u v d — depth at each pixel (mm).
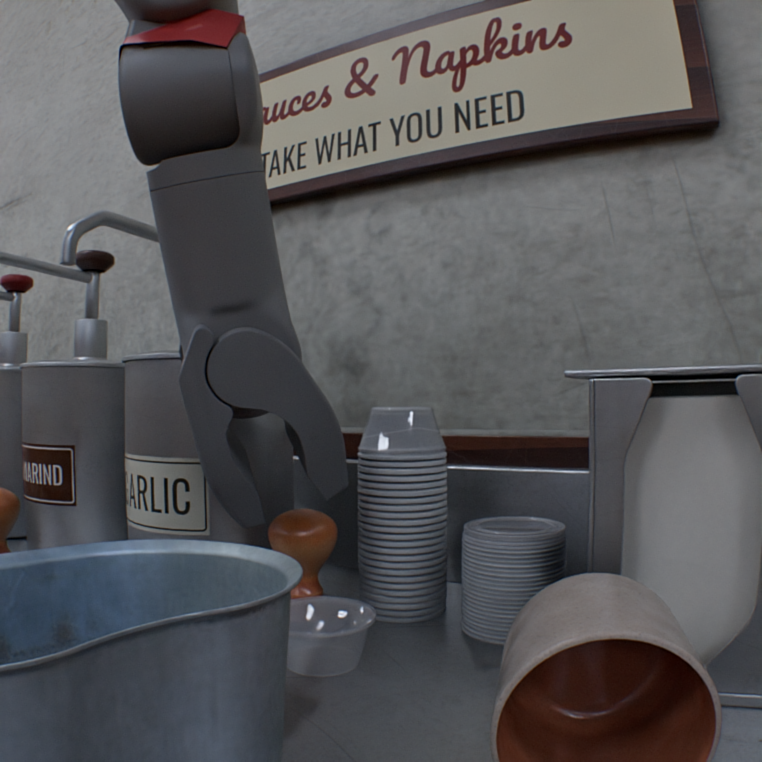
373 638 377
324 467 352
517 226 501
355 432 572
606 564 288
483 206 517
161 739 133
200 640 142
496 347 507
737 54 410
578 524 449
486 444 505
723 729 229
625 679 248
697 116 415
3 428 595
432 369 535
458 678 314
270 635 159
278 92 620
